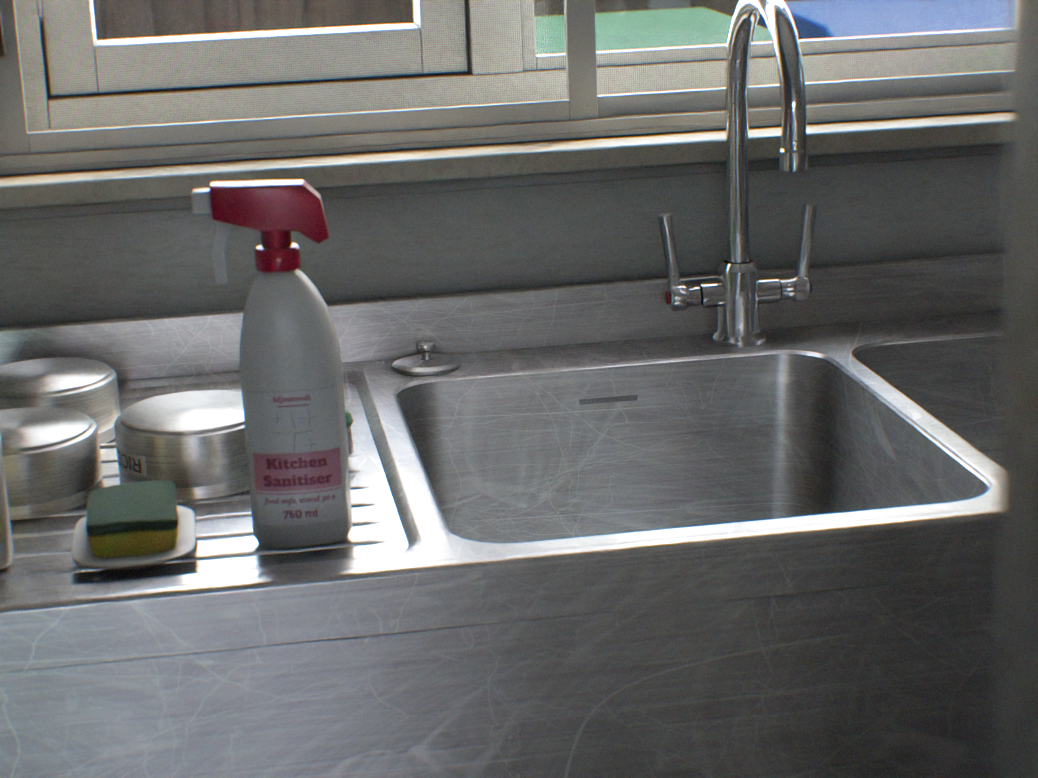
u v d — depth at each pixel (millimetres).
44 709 1403
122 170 1955
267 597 1402
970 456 1618
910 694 1513
